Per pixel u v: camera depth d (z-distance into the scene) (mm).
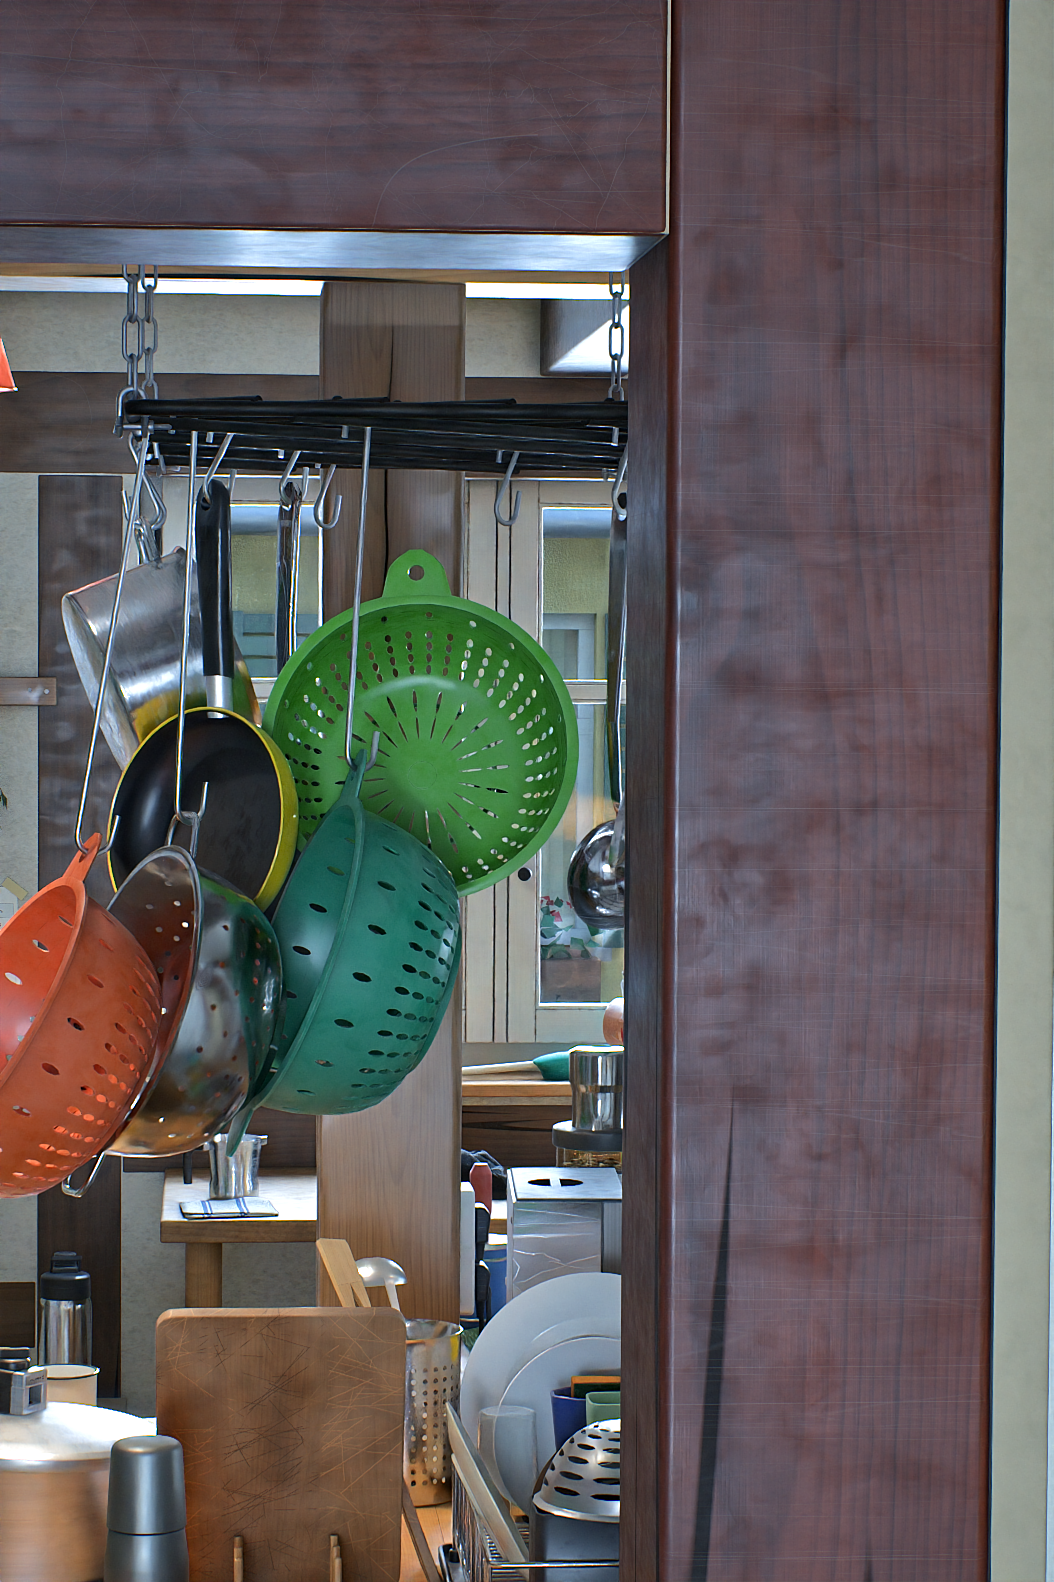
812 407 2002
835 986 2017
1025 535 2015
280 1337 3481
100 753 6653
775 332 1999
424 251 2080
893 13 1997
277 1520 3554
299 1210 6211
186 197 1969
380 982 2902
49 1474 3608
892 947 2018
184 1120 2902
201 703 3227
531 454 3515
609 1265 3933
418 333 4477
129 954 2883
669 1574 2023
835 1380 2026
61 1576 3617
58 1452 3605
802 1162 2019
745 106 1993
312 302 6651
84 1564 3628
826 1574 2030
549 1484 3338
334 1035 2902
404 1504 3606
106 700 3284
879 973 2018
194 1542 3556
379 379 4475
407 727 3266
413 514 4485
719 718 2005
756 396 2000
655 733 2046
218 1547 3560
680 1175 2014
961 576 2013
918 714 2014
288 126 1972
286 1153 6710
